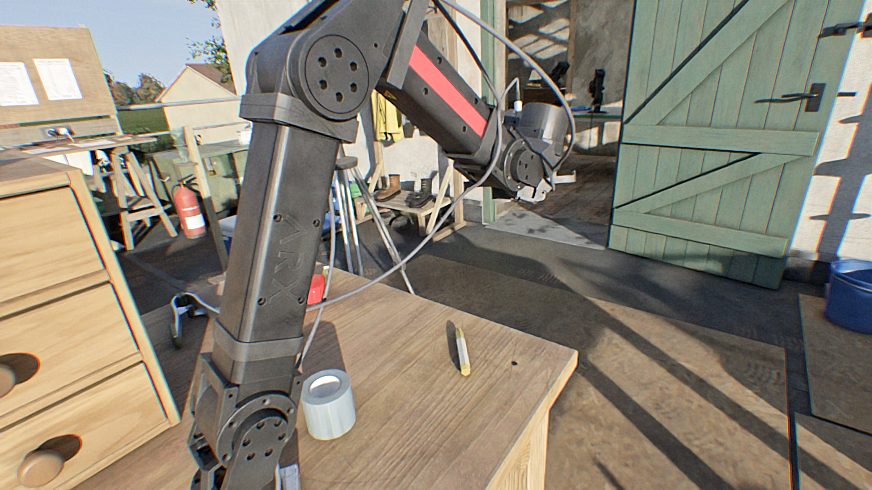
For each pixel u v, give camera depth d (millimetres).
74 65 3320
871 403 1488
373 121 3585
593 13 5160
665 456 1335
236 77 4943
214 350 312
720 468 1285
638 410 1517
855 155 2003
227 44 4821
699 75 2148
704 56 2108
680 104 2270
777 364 1700
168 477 411
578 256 2776
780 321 1985
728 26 2004
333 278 799
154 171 3840
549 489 1253
